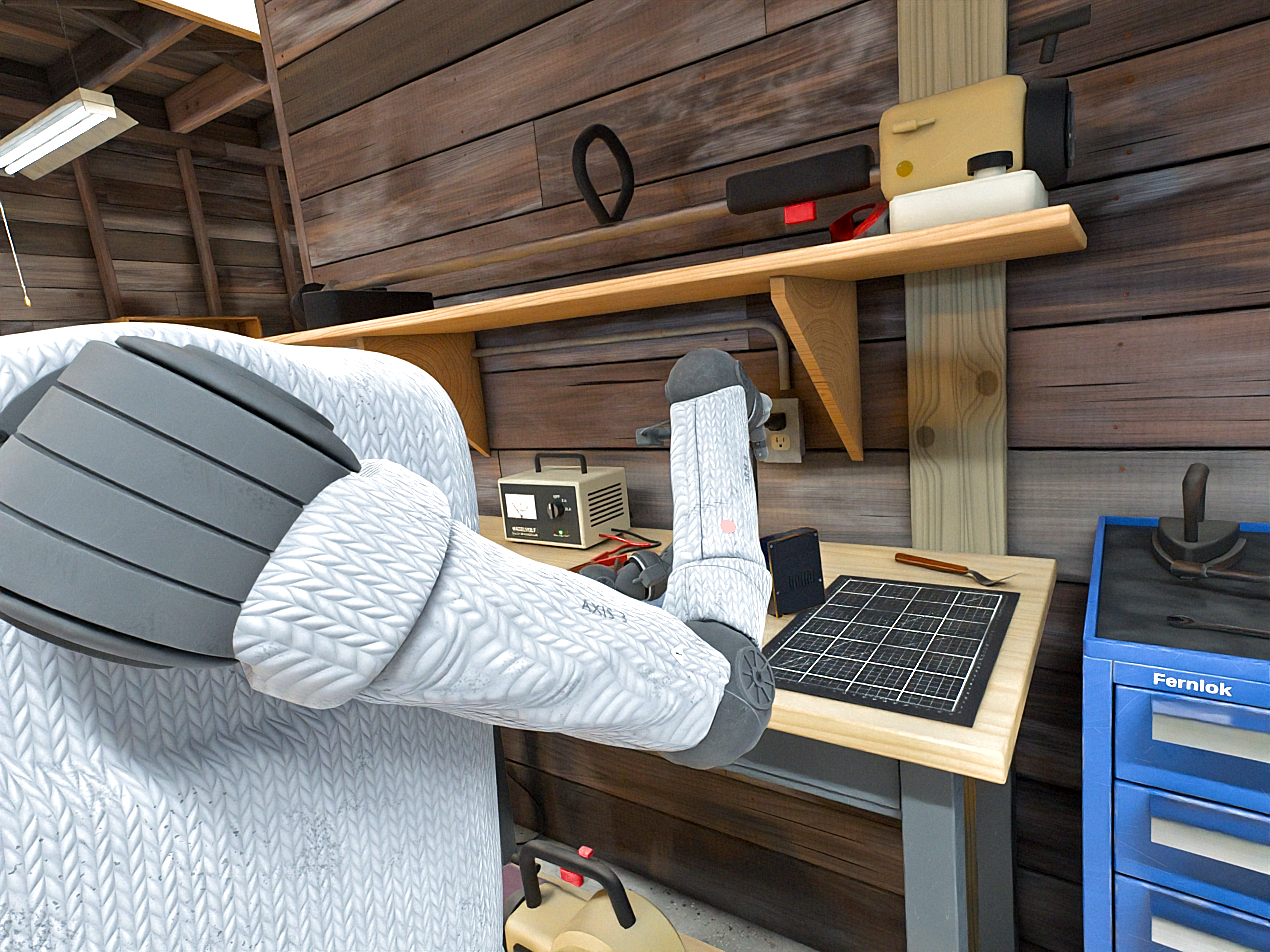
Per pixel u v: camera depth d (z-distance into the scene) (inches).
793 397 49.15
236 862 12.86
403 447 14.57
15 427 10.89
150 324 12.06
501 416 65.31
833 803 53.74
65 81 168.43
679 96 49.59
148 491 8.60
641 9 49.92
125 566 8.49
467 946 16.06
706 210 41.08
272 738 13.22
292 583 9.58
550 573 13.66
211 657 9.69
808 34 44.06
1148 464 38.63
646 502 58.02
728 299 50.56
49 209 172.65
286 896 13.44
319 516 9.87
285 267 218.01
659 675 14.82
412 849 14.91
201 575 8.95
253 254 211.60
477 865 16.18
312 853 13.65
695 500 21.12
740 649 17.16
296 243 222.33
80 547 8.35
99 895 11.71
